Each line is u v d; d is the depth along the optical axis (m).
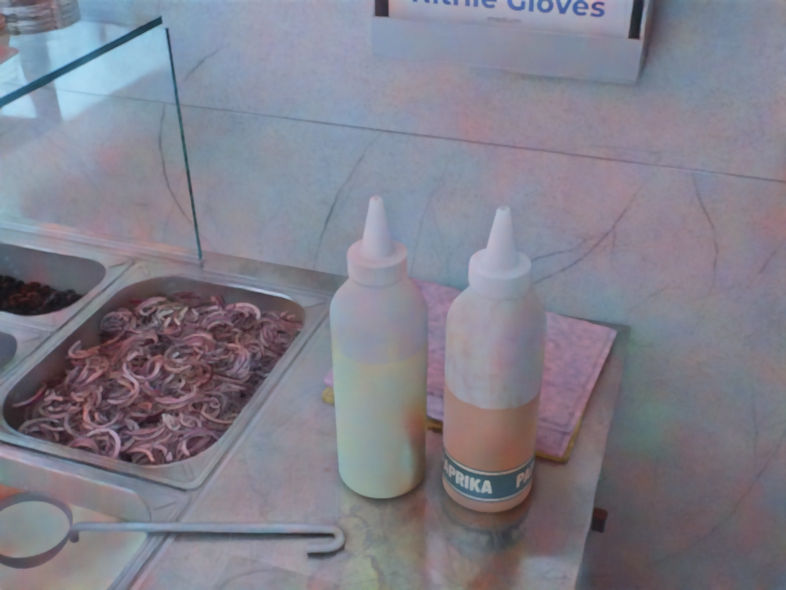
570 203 0.929
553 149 0.904
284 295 1.035
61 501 0.756
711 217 0.886
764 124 0.822
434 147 0.948
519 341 0.656
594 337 0.931
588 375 0.879
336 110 0.964
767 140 0.829
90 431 0.857
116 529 0.729
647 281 0.947
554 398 0.850
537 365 0.681
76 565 0.752
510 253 0.646
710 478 1.054
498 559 0.709
